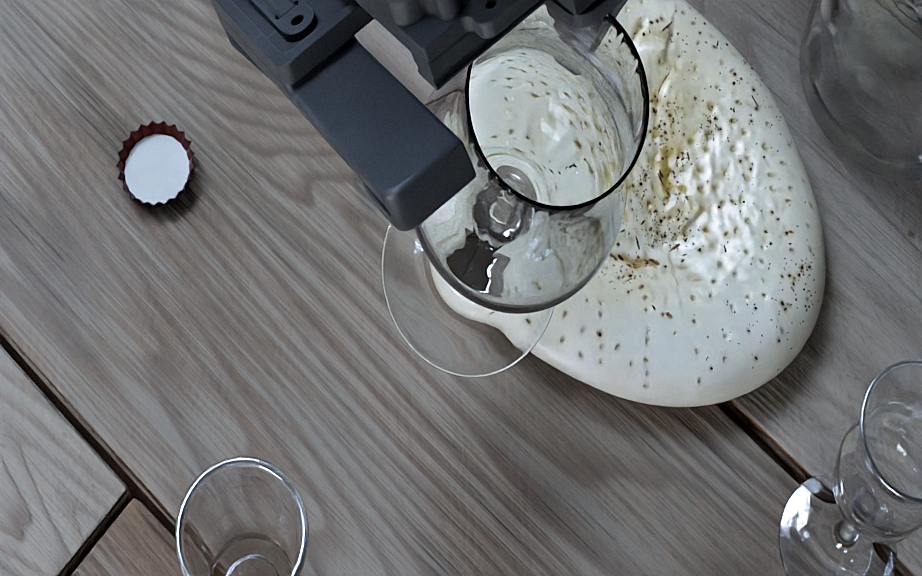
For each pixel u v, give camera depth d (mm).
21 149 656
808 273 634
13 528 601
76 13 680
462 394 630
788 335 627
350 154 367
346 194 657
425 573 604
